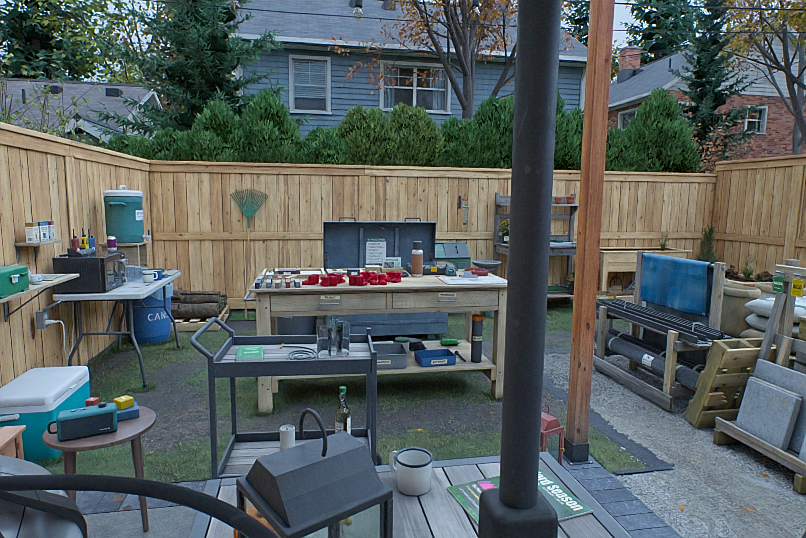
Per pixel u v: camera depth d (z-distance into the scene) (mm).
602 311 4324
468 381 4105
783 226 6519
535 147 457
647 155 8394
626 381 3983
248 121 7322
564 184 7157
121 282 4023
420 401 3685
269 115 7471
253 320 6194
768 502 2488
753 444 2842
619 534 1076
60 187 3917
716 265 3530
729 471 2773
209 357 2067
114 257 3876
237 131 7316
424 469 1203
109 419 2117
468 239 7006
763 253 6807
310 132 7606
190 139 7141
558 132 7915
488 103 8075
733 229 7276
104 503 2420
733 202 7270
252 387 3921
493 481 1264
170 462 2795
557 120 7865
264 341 2491
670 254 6895
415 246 3890
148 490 193
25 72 7453
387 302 3515
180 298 5900
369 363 2151
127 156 5334
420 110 7773
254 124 7261
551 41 447
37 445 2781
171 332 5579
